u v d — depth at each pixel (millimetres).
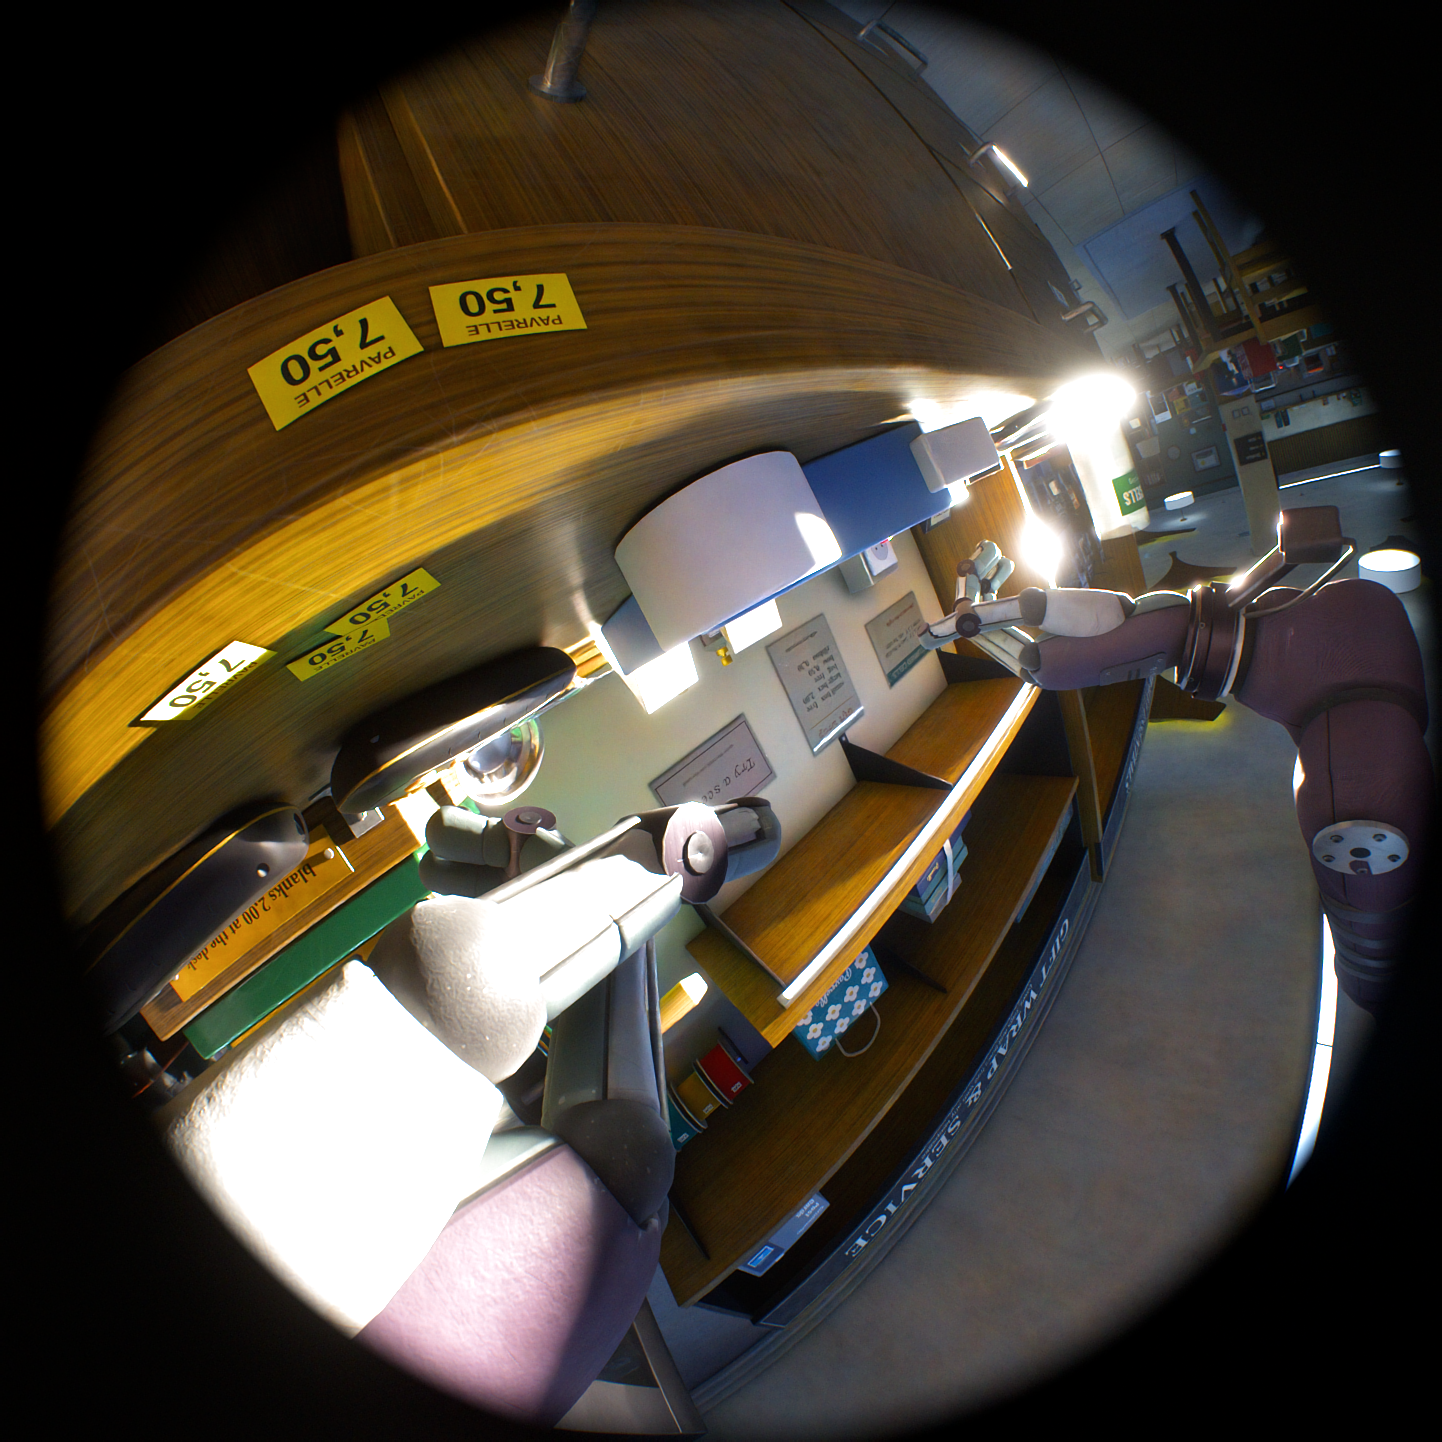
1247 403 2279
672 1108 508
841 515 143
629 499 91
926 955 723
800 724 750
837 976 459
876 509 145
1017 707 716
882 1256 863
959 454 141
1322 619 100
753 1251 386
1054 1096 1069
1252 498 2702
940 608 990
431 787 276
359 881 183
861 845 637
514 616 127
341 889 177
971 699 859
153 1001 99
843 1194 626
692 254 57
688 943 627
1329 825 89
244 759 68
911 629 920
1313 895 861
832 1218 588
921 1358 521
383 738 113
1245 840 1283
